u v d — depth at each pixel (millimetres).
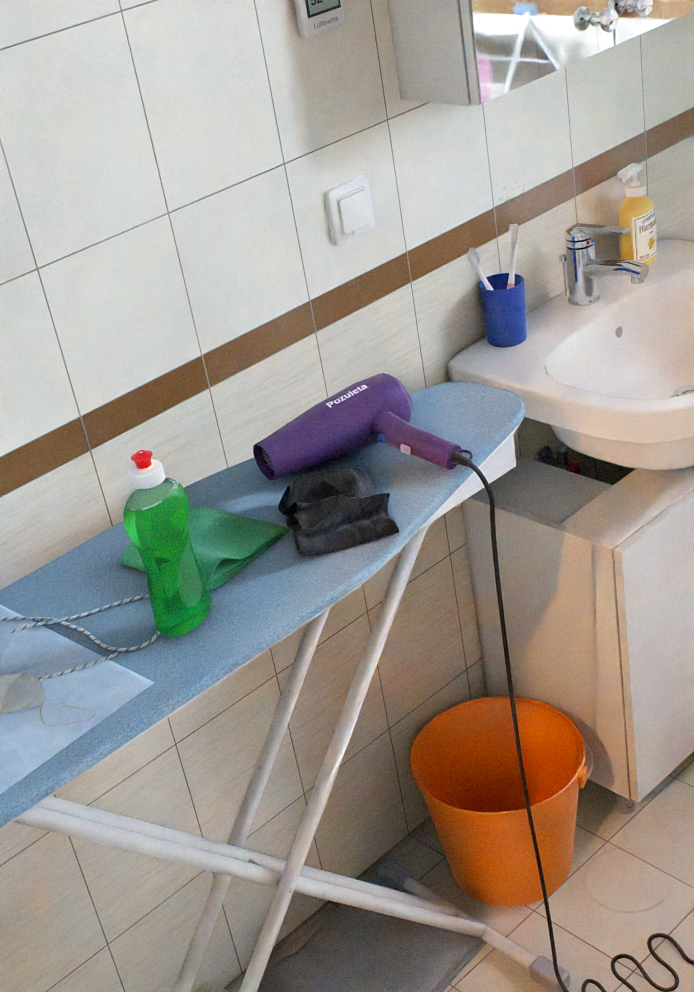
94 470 1764
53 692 1444
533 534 2195
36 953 1929
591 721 2312
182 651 1471
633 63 2288
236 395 1893
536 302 2289
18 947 1903
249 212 1819
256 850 2191
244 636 1476
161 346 1782
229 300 1838
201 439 1872
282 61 1787
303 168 1862
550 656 2312
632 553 2086
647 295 2287
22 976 1923
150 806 2001
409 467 1739
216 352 1846
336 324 1986
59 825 1526
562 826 2200
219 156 1760
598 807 2444
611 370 2259
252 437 1936
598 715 2290
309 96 1834
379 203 1978
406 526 1617
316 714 2198
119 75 1628
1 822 1291
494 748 2391
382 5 1877
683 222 2518
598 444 2037
